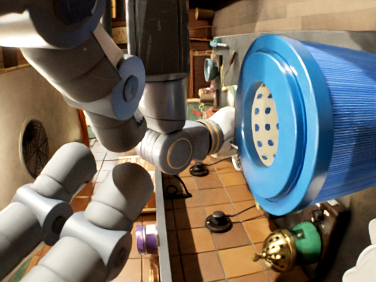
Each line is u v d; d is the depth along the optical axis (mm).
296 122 162
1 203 473
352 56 183
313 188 162
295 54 162
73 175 72
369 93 160
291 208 183
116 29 5676
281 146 185
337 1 1250
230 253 582
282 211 199
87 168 77
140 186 69
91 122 69
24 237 51
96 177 960
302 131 163
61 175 69
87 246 52
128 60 60
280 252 390
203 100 1295
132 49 252
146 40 251
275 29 2221
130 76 63
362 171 171
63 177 69
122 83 60
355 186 186
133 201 66
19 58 2374
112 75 54
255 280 488
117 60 58
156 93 277
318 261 395
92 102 60
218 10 4148
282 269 387
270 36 197
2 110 514
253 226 676
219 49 1178
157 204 565
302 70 157
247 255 570
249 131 276
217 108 1321
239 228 673
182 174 984
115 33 5709
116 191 65
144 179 72
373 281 235
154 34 250
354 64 173
